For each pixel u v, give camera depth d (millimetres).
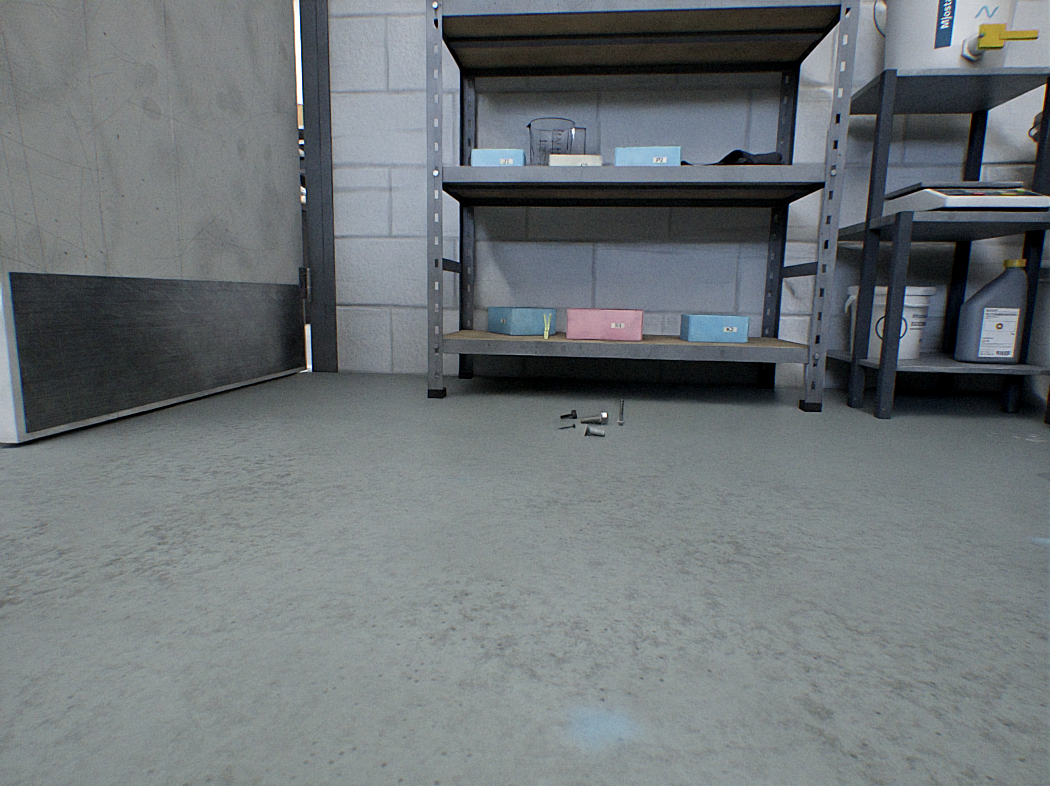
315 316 1817
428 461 879
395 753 319
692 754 322
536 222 1721
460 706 357
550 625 446
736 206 1623
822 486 796
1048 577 541
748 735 337
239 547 572
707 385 1714
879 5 1551
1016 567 561
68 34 966
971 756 325
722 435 1084
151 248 1165
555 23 1367
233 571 523
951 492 781
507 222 1730
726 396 1525
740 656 412
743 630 445
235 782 298
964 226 1262
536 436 1049
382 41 1691
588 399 1440
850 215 1633
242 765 309
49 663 390
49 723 336
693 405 1386
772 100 1610
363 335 1824
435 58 1302
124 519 636
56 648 406
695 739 334
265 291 1578
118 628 432
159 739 326
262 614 454
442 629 438
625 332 1415
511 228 1731
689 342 1416
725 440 1046
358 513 666
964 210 1237
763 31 1381
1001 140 1568
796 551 587
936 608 482
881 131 1305
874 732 342
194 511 663
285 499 707
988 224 1224
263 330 1575
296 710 351
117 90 1069
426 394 1468
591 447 979
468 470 838
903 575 540
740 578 528
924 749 329
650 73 1599
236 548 570
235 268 1443
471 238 1723
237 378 1465
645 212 1686
